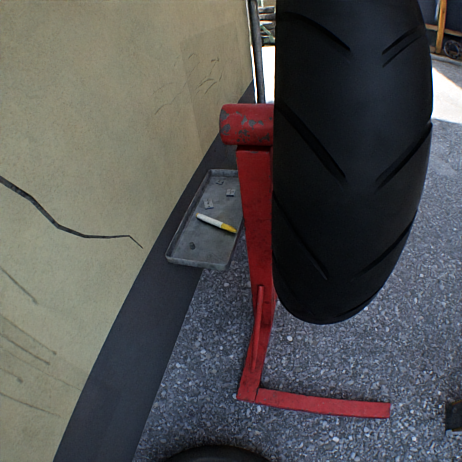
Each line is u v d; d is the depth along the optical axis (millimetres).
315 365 841
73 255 467
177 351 946
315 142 161
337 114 143
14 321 341
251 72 1653
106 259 564
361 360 820
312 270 209
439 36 3581
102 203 532
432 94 138
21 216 347
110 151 532
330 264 195
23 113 316
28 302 369
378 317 906
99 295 548
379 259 188
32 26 278
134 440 696
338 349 861
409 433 612
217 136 1163
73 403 462
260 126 402
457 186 1321
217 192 675
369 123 137
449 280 943
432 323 842
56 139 390
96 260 532
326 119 148
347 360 830
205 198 665
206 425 750
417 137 143
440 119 1945
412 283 975
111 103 504
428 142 146
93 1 371
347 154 149
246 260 1187
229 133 423
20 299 353
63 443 418
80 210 473
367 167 148
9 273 333
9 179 317
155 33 590
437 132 1774
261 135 410
